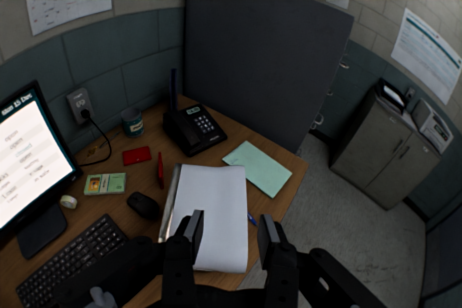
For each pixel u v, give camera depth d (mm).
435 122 646
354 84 1363
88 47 501
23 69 357
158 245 98
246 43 642
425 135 771
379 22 811
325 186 1558
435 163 740
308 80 575
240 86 789
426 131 751
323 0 1057
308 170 1673
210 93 926
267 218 121
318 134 1970
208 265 293
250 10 538
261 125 841
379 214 1343
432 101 748
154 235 513
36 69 395
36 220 472
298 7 428
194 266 298
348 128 1646
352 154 1415
